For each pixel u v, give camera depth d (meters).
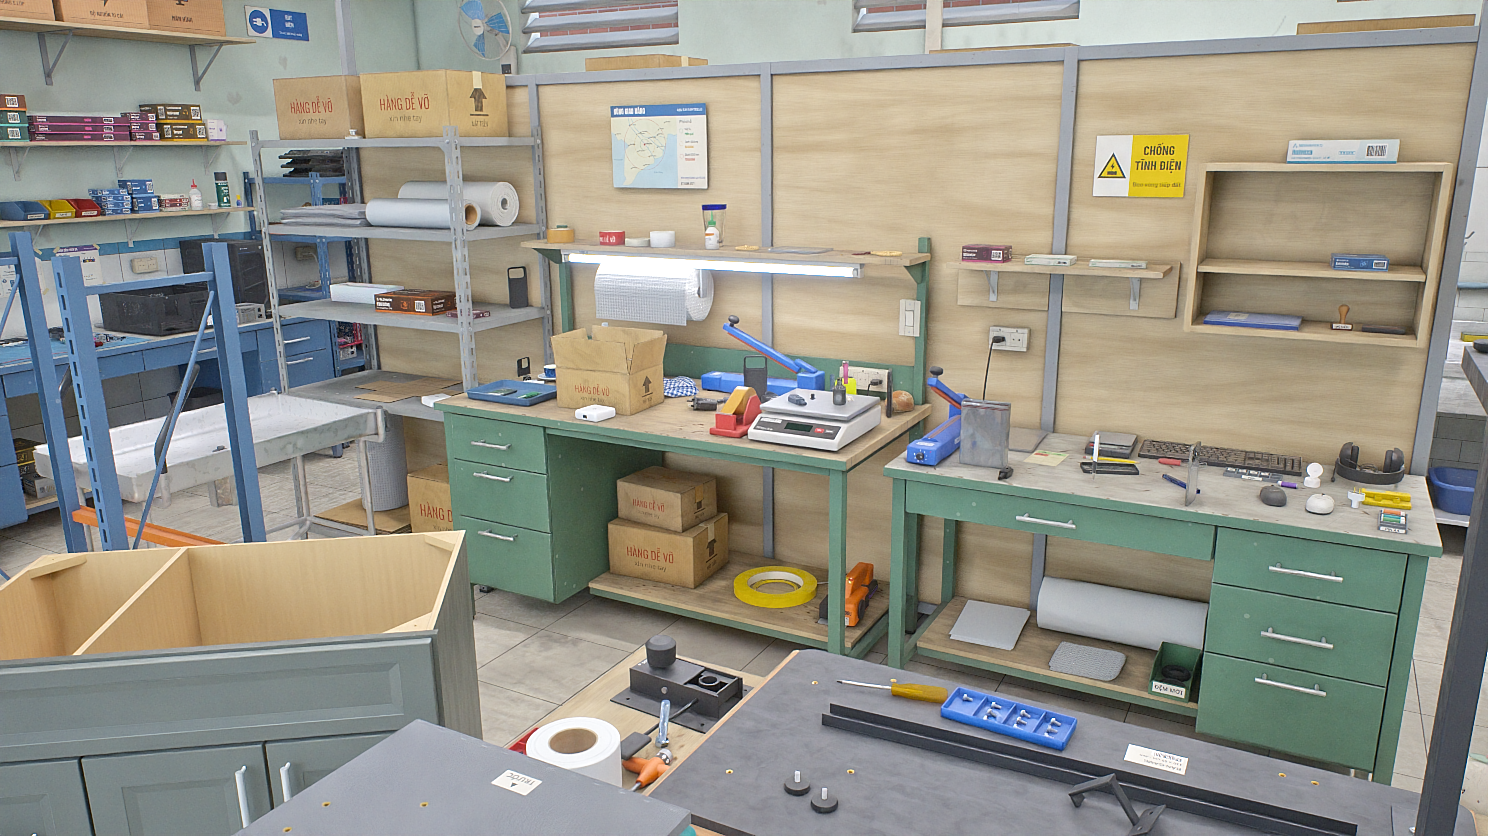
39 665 1.795
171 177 5.716
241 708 1.851
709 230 3.635
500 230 4.012
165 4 5.382
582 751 1.790
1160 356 3.236
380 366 4.920
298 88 4.150
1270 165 2.765
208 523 4.992
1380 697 2.596
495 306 4.370
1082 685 3.134
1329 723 2.668
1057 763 1.658
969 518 3.014
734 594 3.728
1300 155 2.754
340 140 4.001
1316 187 2.928
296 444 3.617
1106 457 3.155
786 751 1.712
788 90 3.625
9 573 4.423
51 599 2.275
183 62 5.702
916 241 3.528
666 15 6.237
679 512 3.749
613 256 3.870
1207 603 3.222
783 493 4.010
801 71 3.572
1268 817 1.528
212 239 5.794
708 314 3.988
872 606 3.620
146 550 2.292
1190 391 3.218
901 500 3.114
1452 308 2.832
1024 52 3.211
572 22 6.569
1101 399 3.353
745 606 3.630
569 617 3.956
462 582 2.305
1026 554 3.594
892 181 3.520
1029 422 3.483
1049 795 1.590
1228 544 2.687
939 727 1.778
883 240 3.583
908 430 3.503
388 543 2.365
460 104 3.875
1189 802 1.540
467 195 4.107
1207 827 1.512
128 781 1.848
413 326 4.040
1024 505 2.926
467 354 3.933
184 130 5.508
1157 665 3.120
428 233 3.892
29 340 3.094
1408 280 2.682
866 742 1.735
